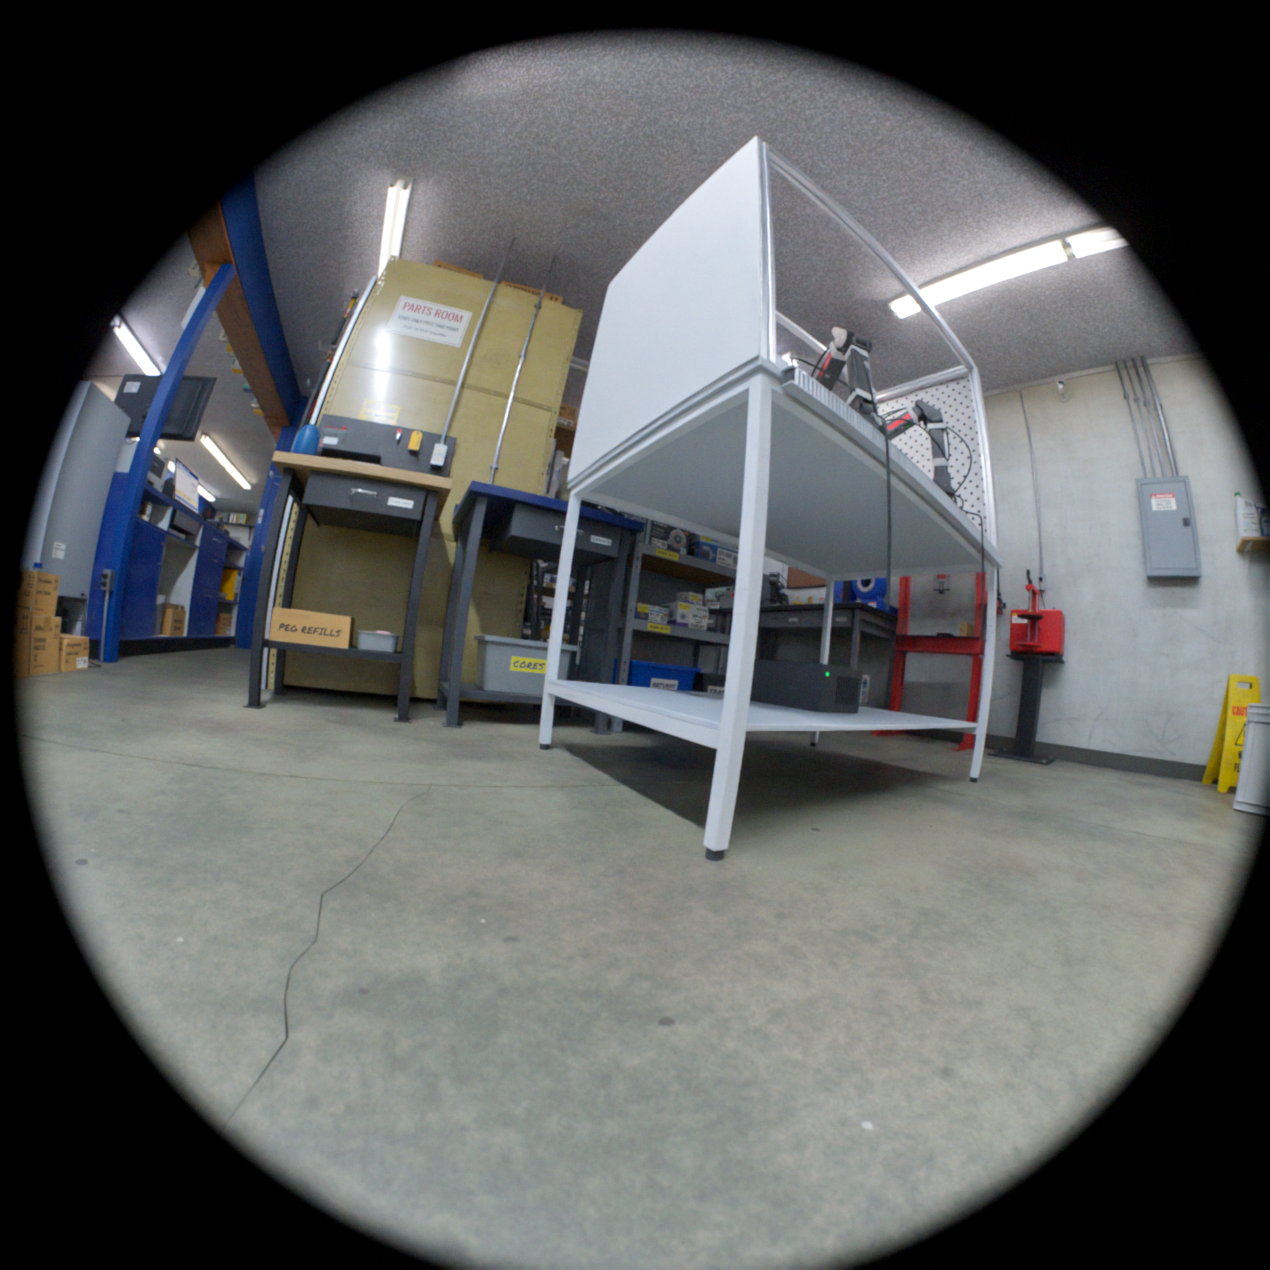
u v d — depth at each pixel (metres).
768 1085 0.238
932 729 2.967
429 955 0.350
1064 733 2.096
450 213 1.592
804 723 0.858
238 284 1.388
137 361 1.809
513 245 1.922
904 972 0.375
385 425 1.716
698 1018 0.321
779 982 0.377
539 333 2.083
